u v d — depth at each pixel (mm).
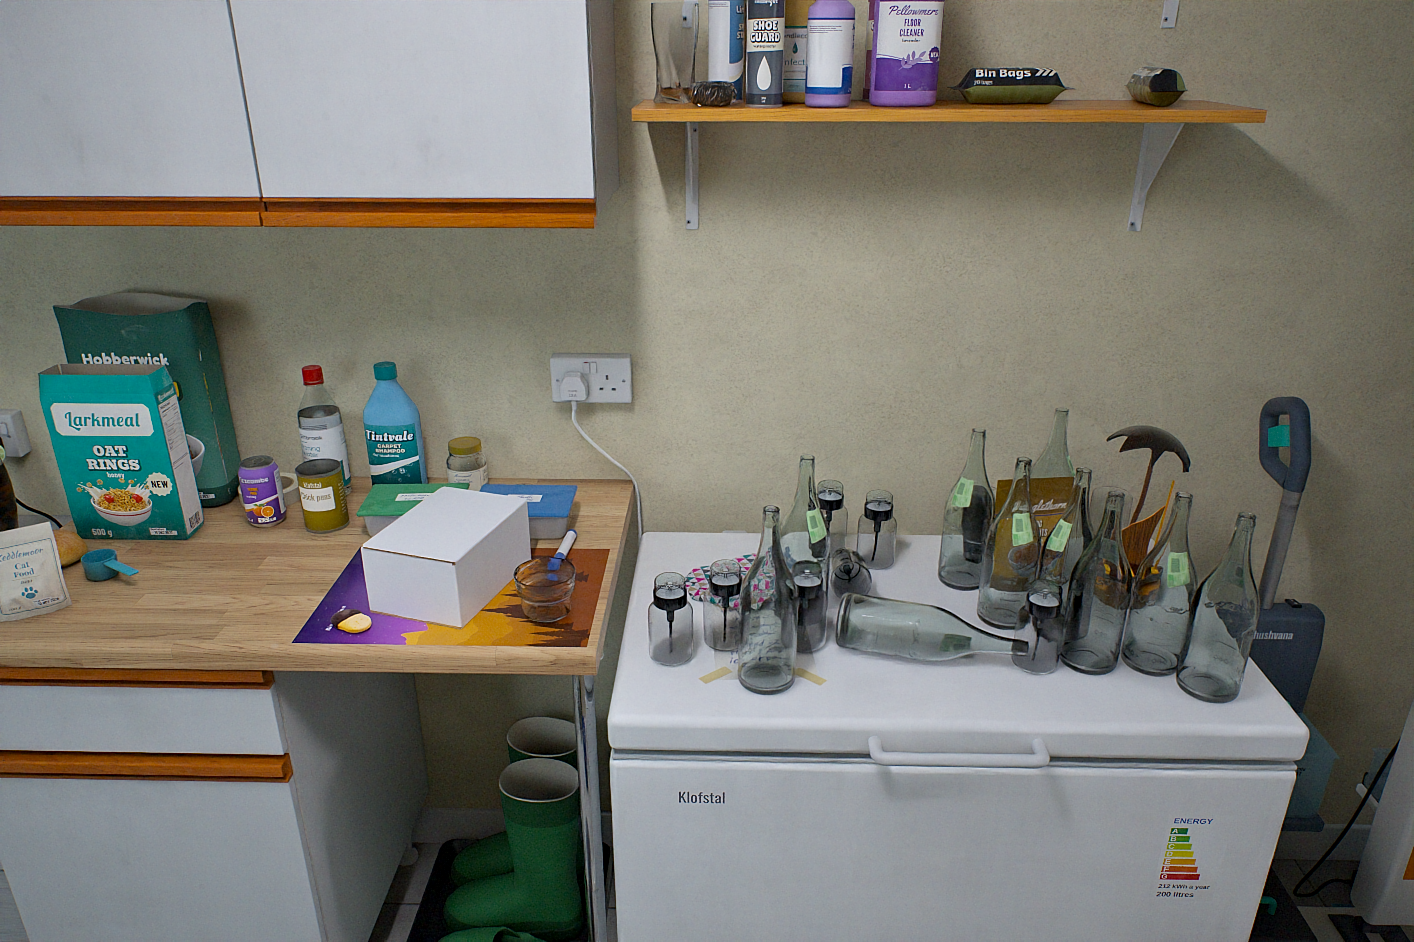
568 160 1434
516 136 1423
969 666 1503
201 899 1663
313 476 1720
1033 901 1505
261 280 1839
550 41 1372
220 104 1416
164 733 1530
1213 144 1704
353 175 1450
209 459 1820
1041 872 1482
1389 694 2129
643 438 1942
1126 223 1759
